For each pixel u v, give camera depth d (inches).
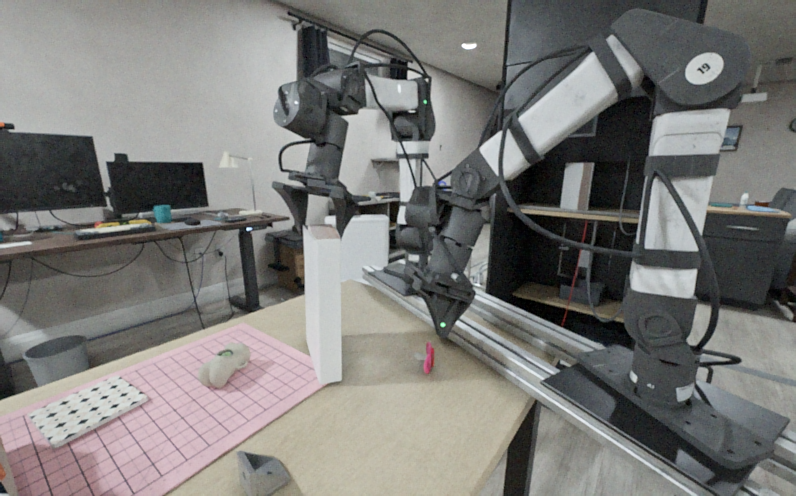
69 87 73.24
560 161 71.36
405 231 32.47
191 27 88.93
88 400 18.40
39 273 74.29
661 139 13.76
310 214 128.68
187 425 17.13
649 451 13.76
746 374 69.59
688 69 12.40
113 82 78.69
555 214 62.69
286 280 115.35
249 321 28.78
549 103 15.78
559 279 82.73
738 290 100.25
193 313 96.88
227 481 14.26
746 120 212.17
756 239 95.81
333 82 20.77
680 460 13.24
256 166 108.95
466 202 18.32
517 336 26.37
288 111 18.81
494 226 64.61
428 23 121.17
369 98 22.93
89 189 67.58
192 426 17.07
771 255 94.55
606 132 64.46
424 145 30.11
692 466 12.98
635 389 16.52
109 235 61.55
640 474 46.94
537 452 50.47
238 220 78.40
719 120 12.59
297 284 110.12
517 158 16.92
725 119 12.57
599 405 16.26
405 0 104.29
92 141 66.77
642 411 15.88
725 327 89.84
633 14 12.90
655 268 14.78
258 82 105.05
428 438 16.55
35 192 61.88
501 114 59.29
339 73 20.65
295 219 22.74
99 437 16.36
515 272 79.11
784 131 203.20
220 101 97.39
